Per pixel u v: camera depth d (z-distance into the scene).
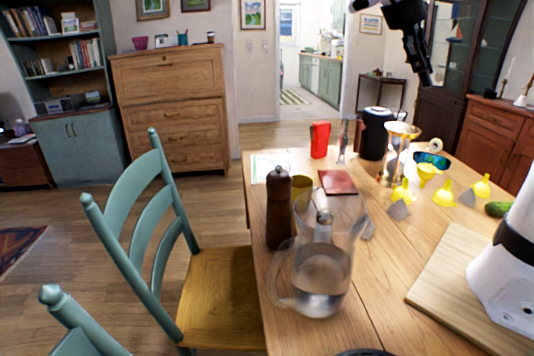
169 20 1.959
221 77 1.880
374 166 0.852
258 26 3.163
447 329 0.336
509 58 1.693
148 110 1.920
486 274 0.359
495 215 0.572
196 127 2.054
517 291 0.310
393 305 0.389
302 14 5.830
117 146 2.047
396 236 0.544
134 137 2.005
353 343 0.336
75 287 1.198
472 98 1.682
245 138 3.222
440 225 0.568
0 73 1.859
